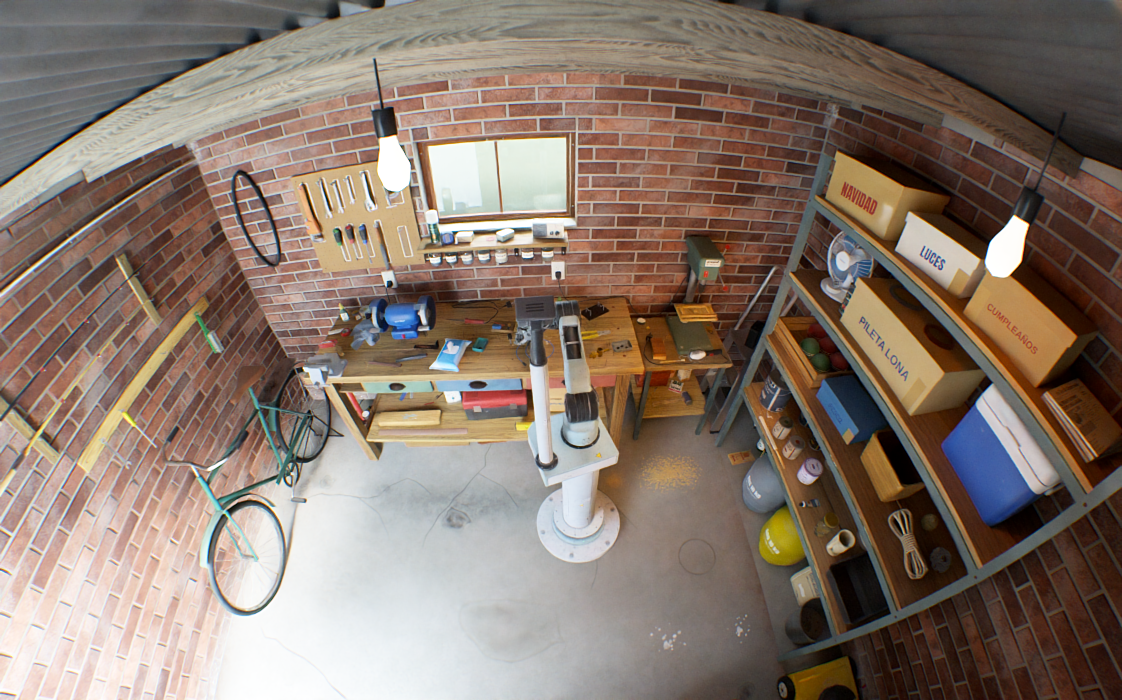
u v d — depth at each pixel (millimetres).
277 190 1735
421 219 1960
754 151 1771
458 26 439
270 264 2014
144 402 1270
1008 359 650
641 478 2427
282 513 2132
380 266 2108
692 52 911
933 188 1024
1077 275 564
